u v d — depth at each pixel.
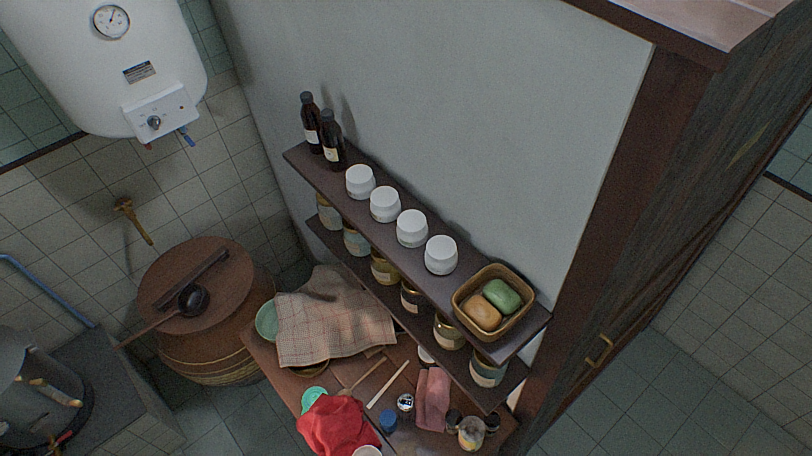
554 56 0.672
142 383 2.188
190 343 1.911
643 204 0.696
